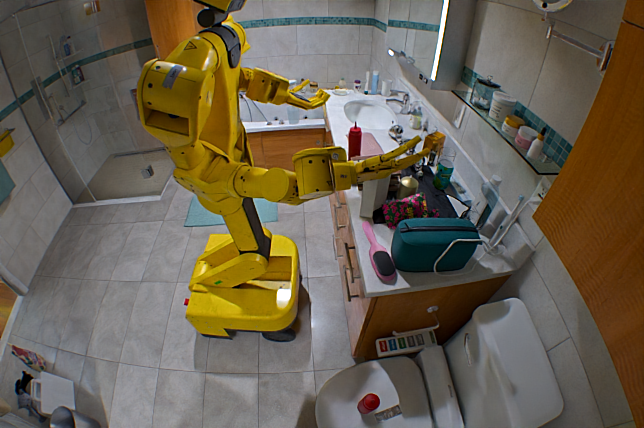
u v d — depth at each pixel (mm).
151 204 2220
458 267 784
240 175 635
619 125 288
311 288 1694
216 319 1180
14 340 1096
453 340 901
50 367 1066
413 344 976
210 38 513
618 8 294
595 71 428
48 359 1100
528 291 754
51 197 1865
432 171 1163
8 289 1382
